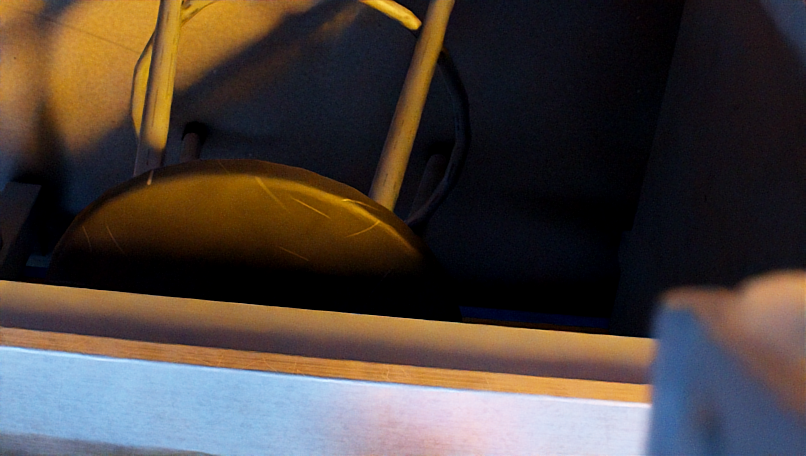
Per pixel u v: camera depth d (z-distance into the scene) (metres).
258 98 1.351
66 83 1.350
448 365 0.474
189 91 1.349
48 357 0.415
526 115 1.347
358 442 0.434
